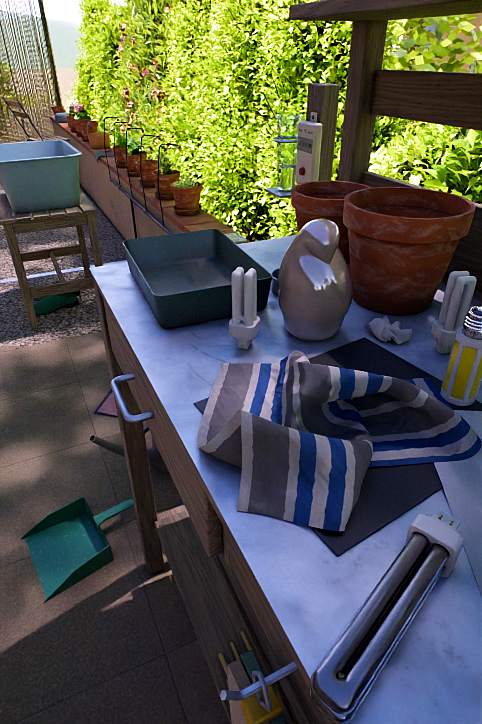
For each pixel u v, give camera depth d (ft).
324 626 1.037
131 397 3.176
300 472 1.272
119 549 4.383
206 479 1.396
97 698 3.371
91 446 5.533
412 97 2.584
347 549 1.190
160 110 10.287
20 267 7.333
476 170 4.818
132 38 12.412
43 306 8.288
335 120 3.408
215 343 2.048
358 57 2.751
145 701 3.354
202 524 1.682
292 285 1.921
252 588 1.480
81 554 4.336
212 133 8.572
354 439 1.455
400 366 1.879
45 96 19.532
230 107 8.848
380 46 2.723
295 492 1.275
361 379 1.415
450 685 0.939
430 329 2.141
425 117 2.537
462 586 1.112
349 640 0.925
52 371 6.844
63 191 7.252
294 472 1.277
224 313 2.205
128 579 4.133
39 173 6.958
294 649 0.998
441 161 5.087
